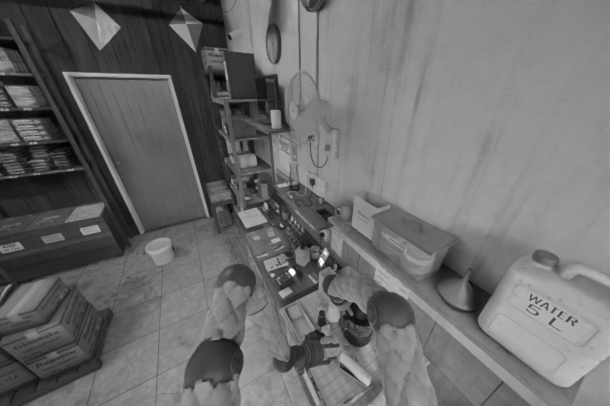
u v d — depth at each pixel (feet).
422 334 3.317
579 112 1.499
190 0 7.770
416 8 2.250
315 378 3.068
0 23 6.025
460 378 2.906
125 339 5.884
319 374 3.111
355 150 3.617
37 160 6.922
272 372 5.216
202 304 6.853
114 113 8.148
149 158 9.293
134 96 8.238
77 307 5.202
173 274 7.957
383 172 3.198
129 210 9.496
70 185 8.165
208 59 7.655
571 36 1.451
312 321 3.823
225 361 1.268
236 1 6.746
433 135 2.420
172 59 8.177
